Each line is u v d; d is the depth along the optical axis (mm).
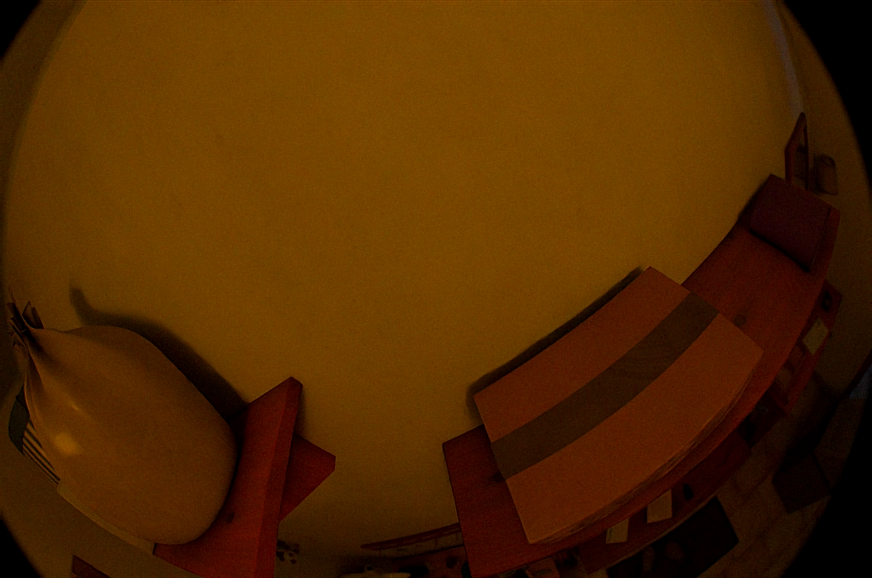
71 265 221
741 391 155
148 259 247
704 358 180
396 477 520
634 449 181
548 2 165
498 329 347
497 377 391
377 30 180
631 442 187
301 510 611
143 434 162
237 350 321
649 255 322
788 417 512
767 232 224
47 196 160
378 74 201
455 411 419
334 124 218
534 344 369
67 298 241
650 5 144
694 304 221
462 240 285
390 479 523
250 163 223
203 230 245
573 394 264
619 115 227
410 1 167
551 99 220
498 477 355
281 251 268
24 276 191
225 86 182
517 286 319
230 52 166
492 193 264
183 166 210
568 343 313
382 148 234
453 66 202
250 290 284
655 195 278
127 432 147
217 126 199
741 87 175
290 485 333
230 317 297
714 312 195
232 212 242
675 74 193
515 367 386
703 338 192
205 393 355
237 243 257
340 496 559
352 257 281
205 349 316
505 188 263
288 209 249
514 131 235
